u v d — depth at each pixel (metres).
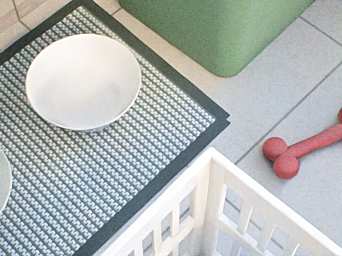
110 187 0.797
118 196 0.791
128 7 0.924
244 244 0.630
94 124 0.829
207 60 0.864
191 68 0.893
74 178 0.802
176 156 0.818
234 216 0.781
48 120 0.769
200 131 0.837
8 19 0.917
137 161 0.815
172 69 0.888
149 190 0.794
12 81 0.878
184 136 0.834
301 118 0.852
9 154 0.820
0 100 0.862
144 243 0.764
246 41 0.820
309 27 0.930
